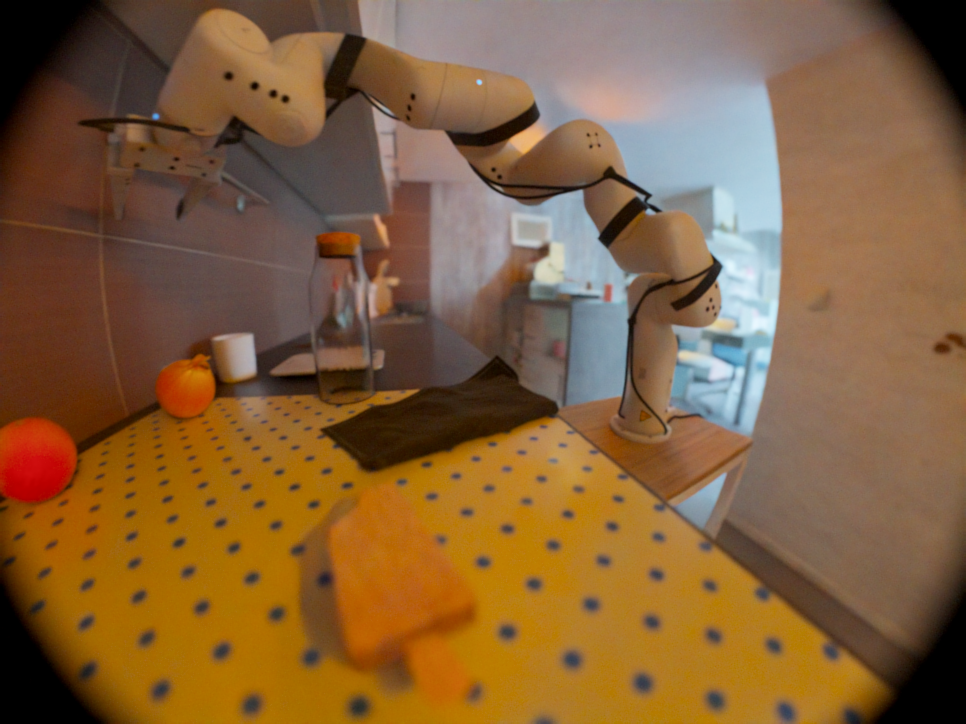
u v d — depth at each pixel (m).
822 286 0.665
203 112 0.151
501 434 0.298
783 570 0.677
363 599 0.090
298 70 0.177
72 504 0.097
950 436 0.272
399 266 2.339
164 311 0.328
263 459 0.221
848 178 0.496
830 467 0.627
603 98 1.064
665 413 0.481
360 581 0.099
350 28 0.270
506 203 2.452
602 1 0.531
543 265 2.265
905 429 0.401
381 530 0.132
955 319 0.269
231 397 0.366
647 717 0.054
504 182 0.408
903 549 0.328
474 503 0.192
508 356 2.731
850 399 0.583
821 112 0.501
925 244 0.322
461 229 2.405
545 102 1.156
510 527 0.168
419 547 0.122
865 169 0.435
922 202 0.303
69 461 0.106
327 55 0.211
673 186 1.994
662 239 0.337
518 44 0.775
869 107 0.349
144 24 0.125
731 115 0.938
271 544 0.133
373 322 1.816
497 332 2.687
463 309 2.560
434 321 1.533
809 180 0.629
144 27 0.129
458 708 0.065
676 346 0.461
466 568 0.136
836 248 0.595
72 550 0.069
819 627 0.062
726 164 1.424
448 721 0.060
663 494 0.333
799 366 0.772
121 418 0.232
